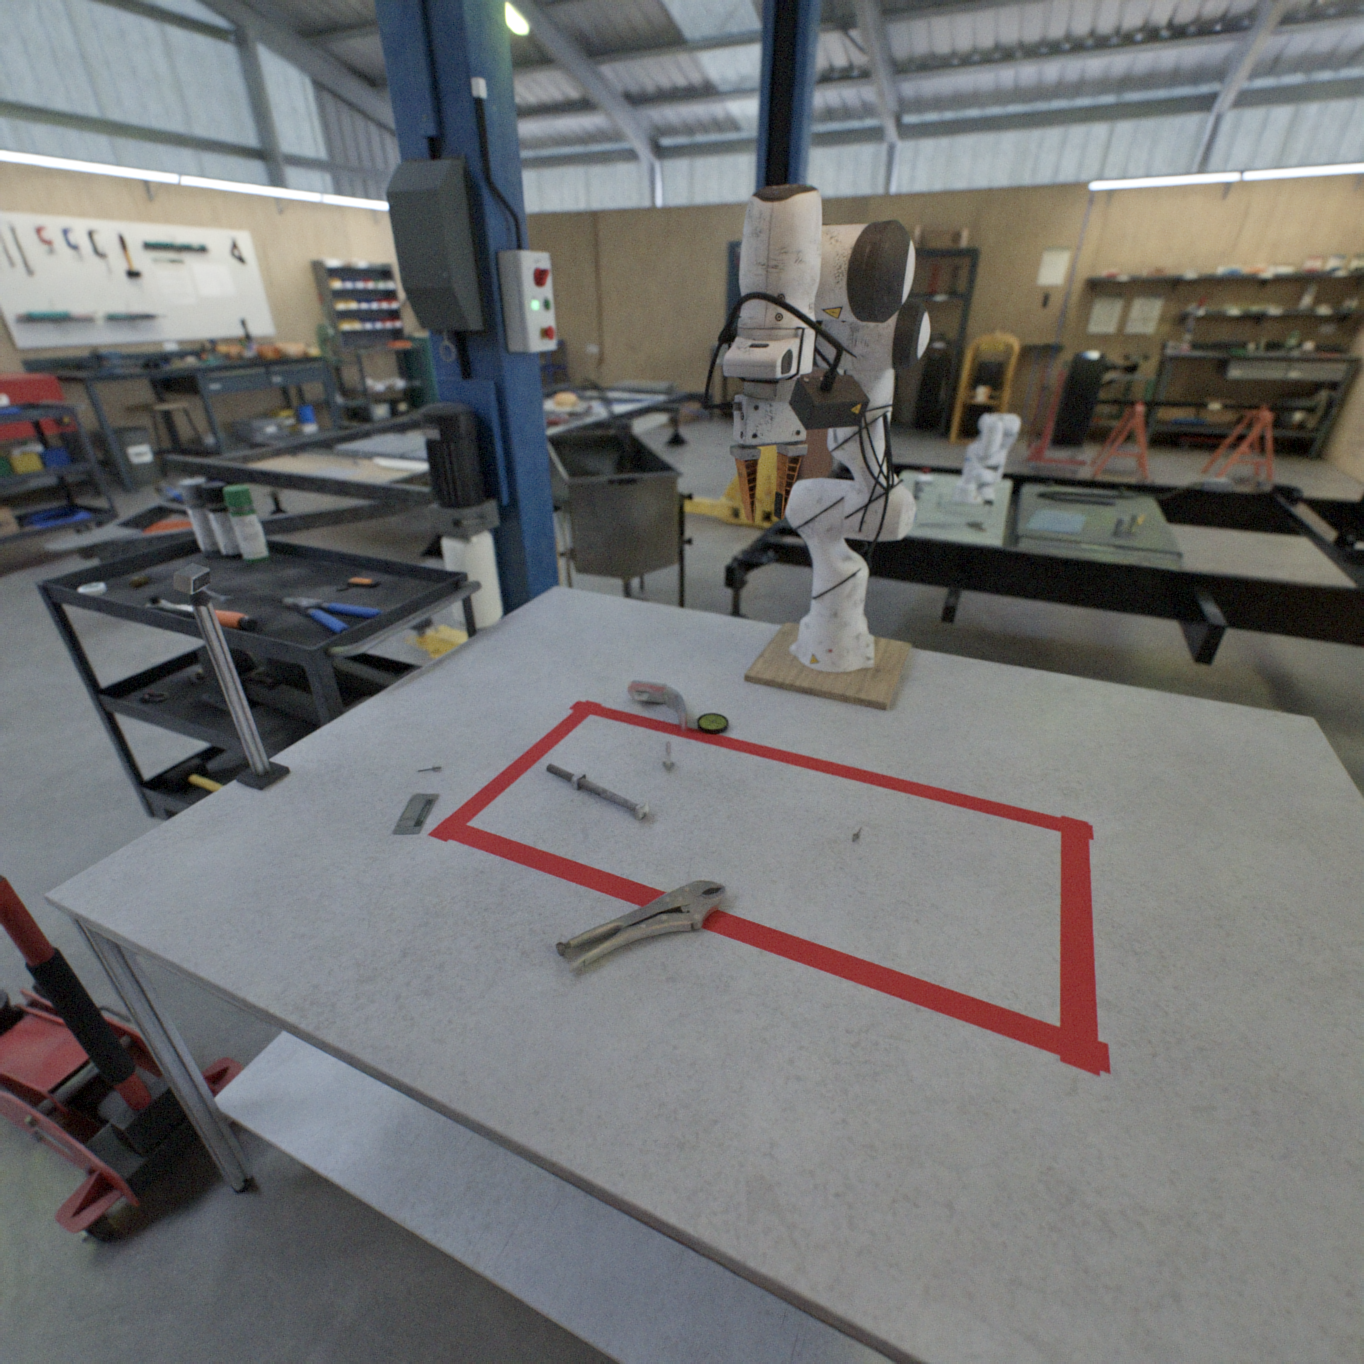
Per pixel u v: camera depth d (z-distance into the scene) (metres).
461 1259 1.094
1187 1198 0.661
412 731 1.357
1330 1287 0.605
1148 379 7.235
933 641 3.501
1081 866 1.032
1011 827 1.107
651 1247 1.104
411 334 9.116
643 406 6.801
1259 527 3.706
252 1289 1.253
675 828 1.109
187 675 2.086
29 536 4.360
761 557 3.086
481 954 0.901
